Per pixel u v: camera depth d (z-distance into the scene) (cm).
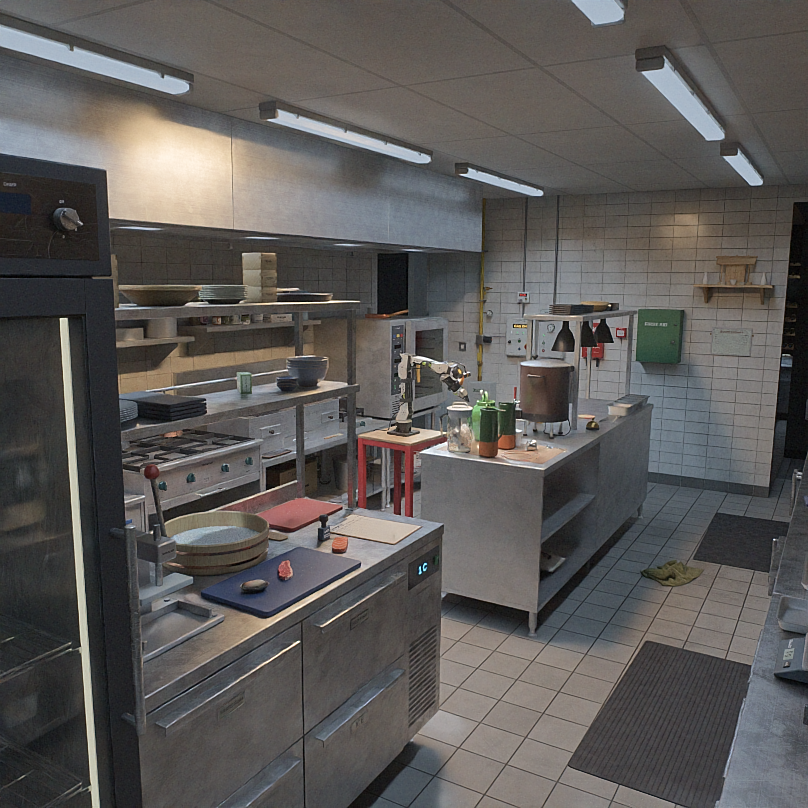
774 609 209.9
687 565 486.9
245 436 469.2
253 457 453.5
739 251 627.2
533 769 280.8
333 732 223.1
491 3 218.8
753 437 640.9
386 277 814.1
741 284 613.9
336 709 229.9
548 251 710.0
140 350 466.3
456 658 364.0
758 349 629.8
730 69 282.7
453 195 582.0
